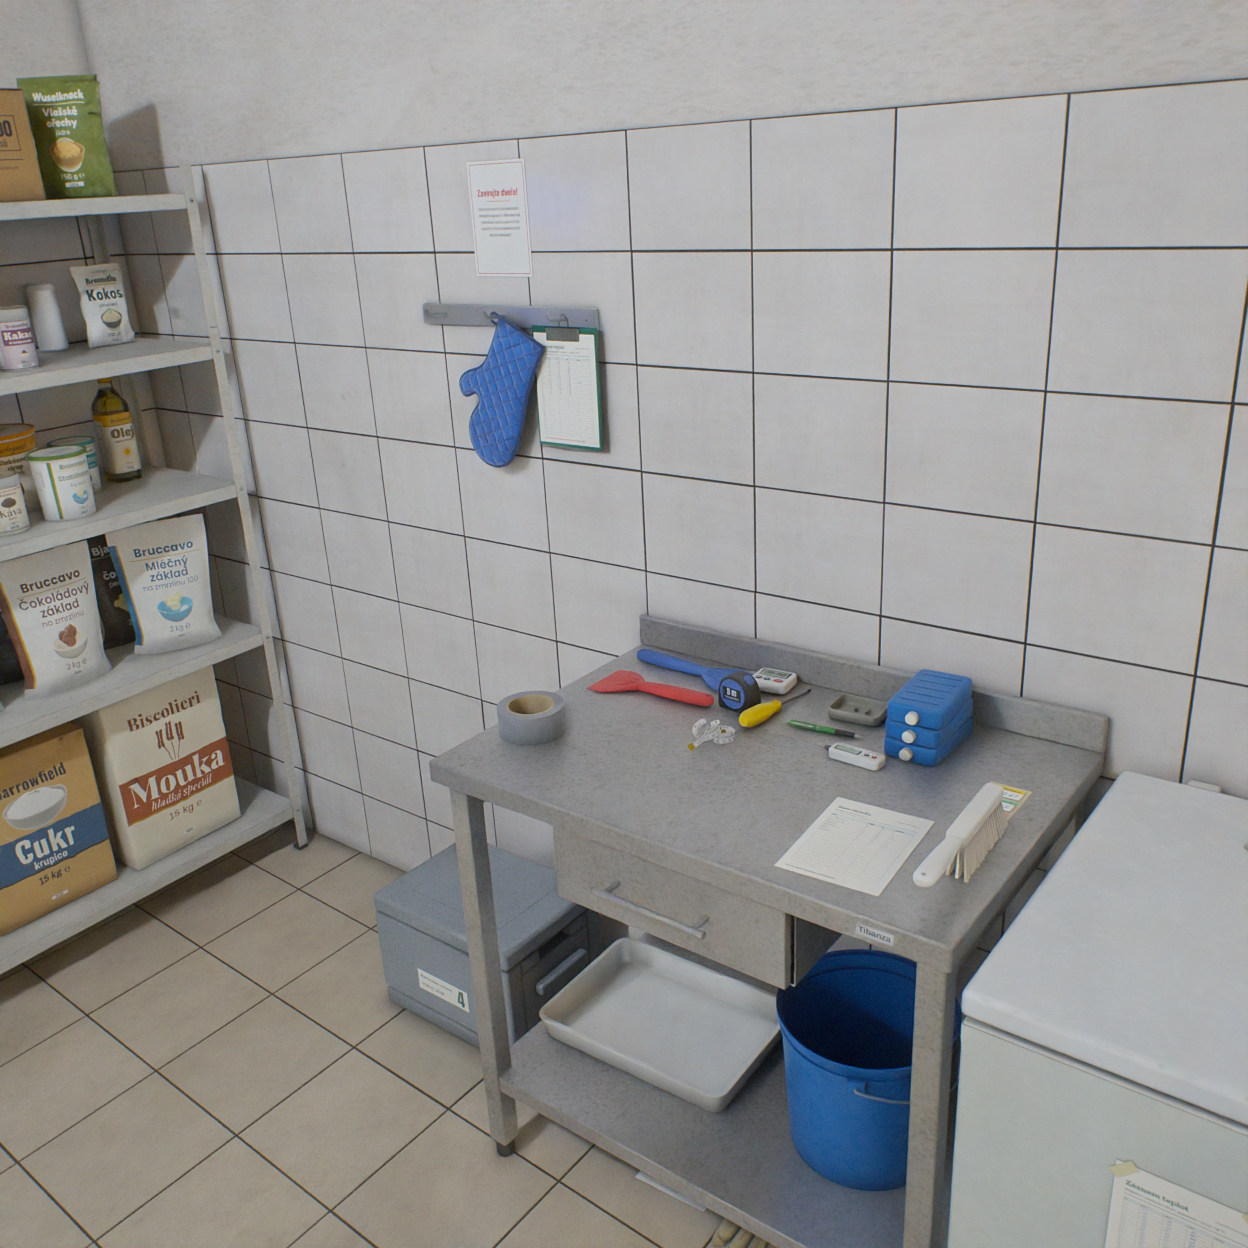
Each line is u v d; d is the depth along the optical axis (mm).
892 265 1791
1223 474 1600
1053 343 1681
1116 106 1536
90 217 2940
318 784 3283
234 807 3173
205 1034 2586
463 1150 2238
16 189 2443
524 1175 2174
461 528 2579
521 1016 2405
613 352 2169
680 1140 1975
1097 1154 1280
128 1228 2108
